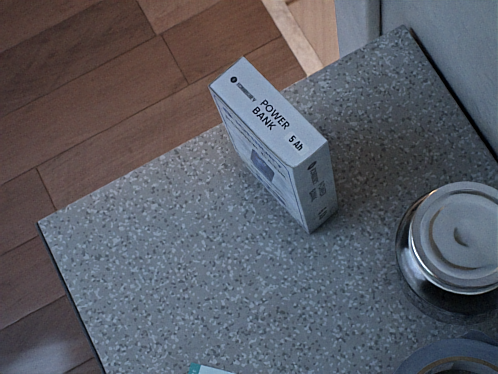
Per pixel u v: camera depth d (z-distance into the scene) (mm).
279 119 608
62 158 1776
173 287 737
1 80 1844
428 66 768
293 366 707
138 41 1834
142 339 728
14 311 1694
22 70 1845
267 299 725
